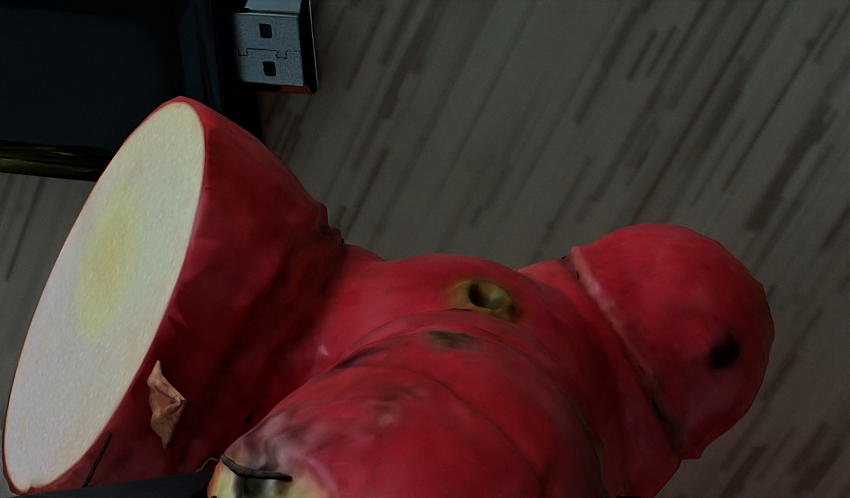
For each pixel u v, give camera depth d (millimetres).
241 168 125
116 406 119
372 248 250
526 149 235
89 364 127
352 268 130
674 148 227
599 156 231
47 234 270
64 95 242
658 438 131
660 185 230
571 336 125
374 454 88
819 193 223
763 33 216
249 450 92
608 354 129
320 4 236
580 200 235
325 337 124
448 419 90
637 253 134
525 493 89
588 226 236
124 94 239
